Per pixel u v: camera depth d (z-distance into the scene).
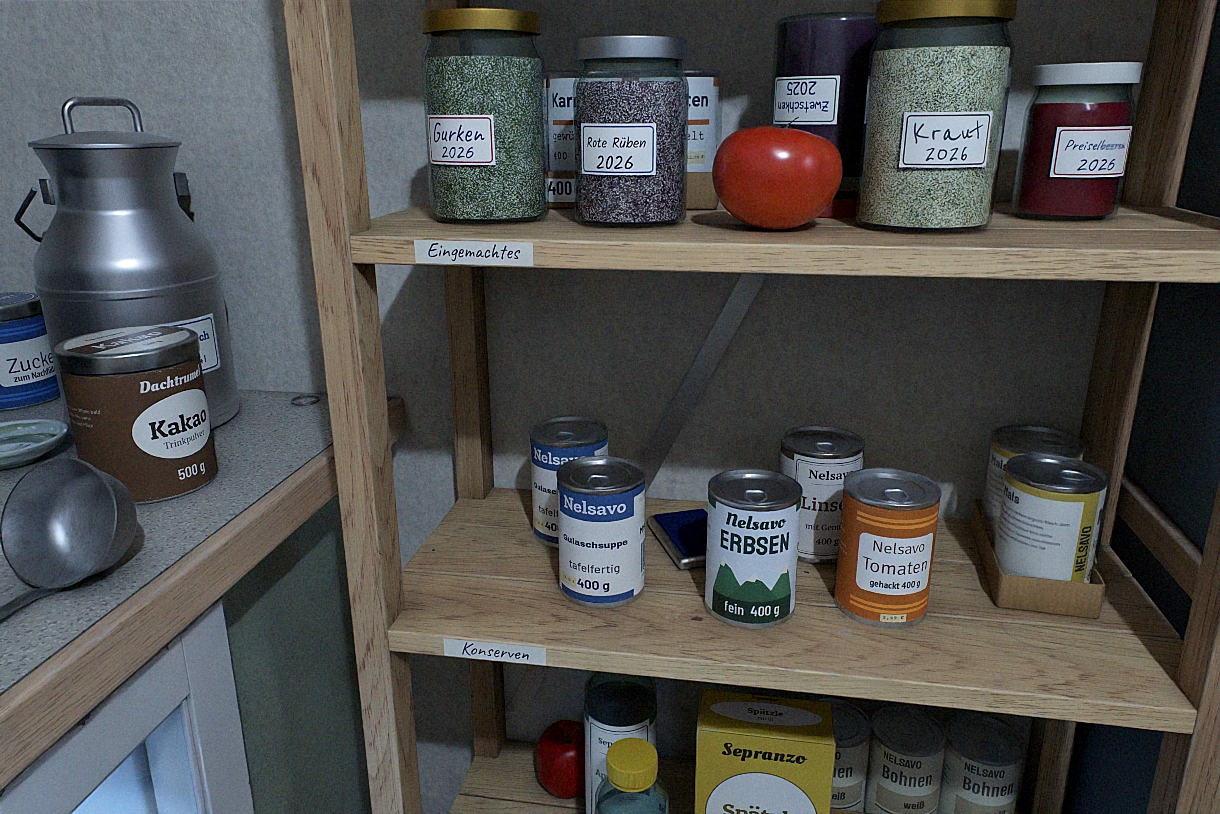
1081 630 0.724
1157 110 0.746
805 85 0.685
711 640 0.711
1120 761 0.862
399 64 0.880
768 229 0.635
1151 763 0.798
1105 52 0.775
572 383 0.954
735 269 0.588
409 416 0.999
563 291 0.924
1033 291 0.845
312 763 0.913
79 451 0.720
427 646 0.725
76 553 0.631
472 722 1.065
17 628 0.554
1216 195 0.731
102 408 0.695
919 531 0.702
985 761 0.906
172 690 0.630
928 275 0.568
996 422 0.890
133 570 0.622
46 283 0.810
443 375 0.976
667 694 1.055
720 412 0.935
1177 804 0.653
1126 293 0.793
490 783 1.035
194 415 0.738
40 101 0.957
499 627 0.730
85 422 0.702
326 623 0.926
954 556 0.842
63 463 0.607
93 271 0.795
